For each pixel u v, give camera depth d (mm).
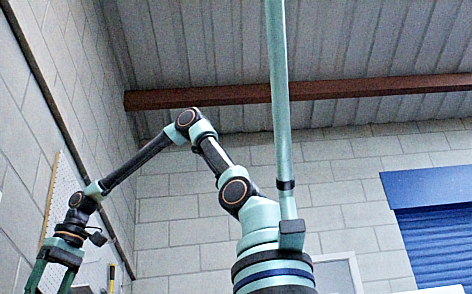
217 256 3695
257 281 779
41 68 1946
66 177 2170
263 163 4254
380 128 4611
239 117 4305
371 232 3925
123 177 1108
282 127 758
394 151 4454
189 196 3993
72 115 2415
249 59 3767
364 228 3942
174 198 3970
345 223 3957
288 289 765
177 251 3694
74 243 1058
